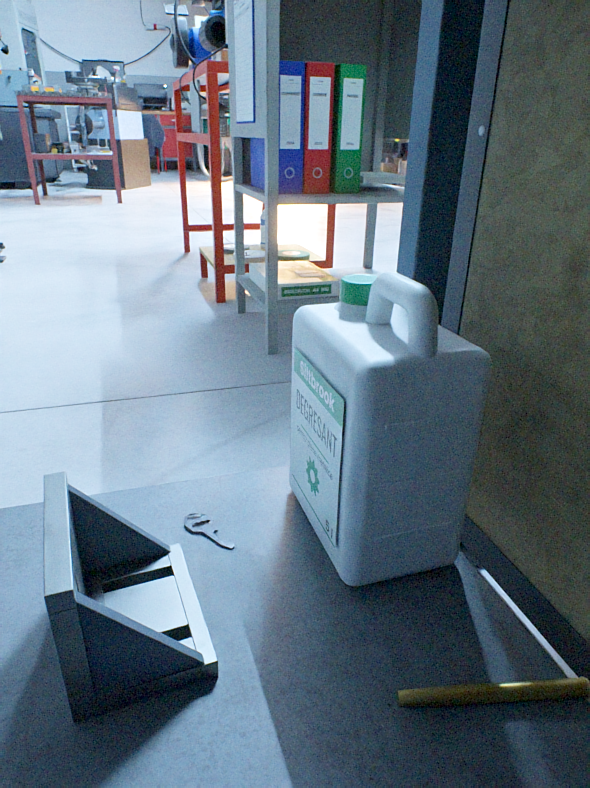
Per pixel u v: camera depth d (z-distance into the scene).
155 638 0.408
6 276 2.457
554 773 0.383
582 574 0.546
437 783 0.376
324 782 0.375
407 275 0.636
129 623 0.397
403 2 1.682
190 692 0.433
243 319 1.952
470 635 0.487
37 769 0.379
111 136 4.699
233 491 0.676
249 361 1.596
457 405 0.471
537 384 0.577
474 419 0.485
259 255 2.210
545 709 0.425
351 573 0.521
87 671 0.394
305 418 0.573
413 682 0.444
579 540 0.545
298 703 0.427
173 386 1.432
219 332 1.822
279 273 1.764
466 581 0.546
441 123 0.560
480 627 0.495
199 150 7.074
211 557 0.571
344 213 4.579
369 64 1.809
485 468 0.681
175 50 2.406
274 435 1.209
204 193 5.852
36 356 1.604
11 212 4.304
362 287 0.540
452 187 0.592
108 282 2.391
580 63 0.481
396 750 0.395
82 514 0.496
